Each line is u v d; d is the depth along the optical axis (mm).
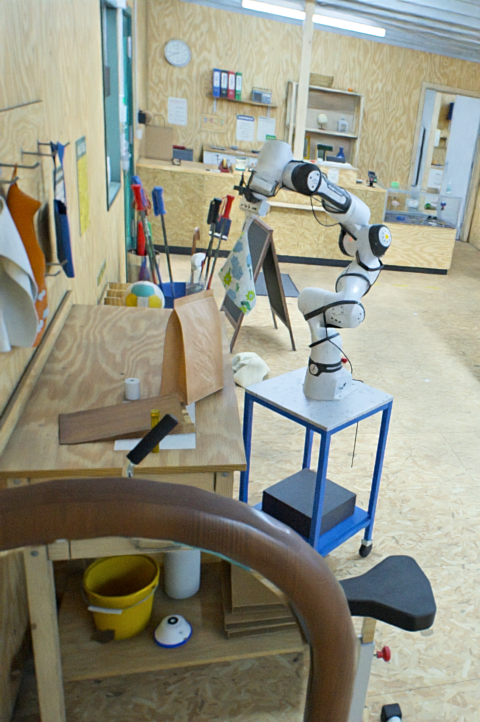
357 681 1551
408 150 8961
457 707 2153
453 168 9993
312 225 6923
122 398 2025
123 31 5041
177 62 7641
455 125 9922
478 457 3743
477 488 3431
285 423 3741
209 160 7835
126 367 2228
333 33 8053
